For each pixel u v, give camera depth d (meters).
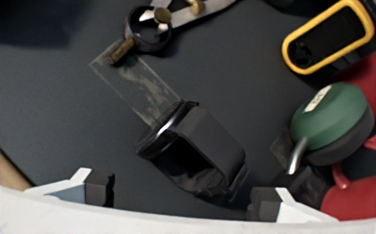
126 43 0.229
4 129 0.182
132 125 0.227
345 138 0.233
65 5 0.227
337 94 0.245
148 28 0.257
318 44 0.286
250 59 0.302
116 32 0.242
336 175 0.294
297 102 0.318
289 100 0.313
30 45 0.205
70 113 0.208
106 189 0.115
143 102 0.236
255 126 0.281
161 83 0.248
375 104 0.296
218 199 0.242
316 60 0.297
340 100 0.237
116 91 0.228
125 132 0.223
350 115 0.230
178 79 0.256
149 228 0.072
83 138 0.207
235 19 0.310
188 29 0.277
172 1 0.278
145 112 0.234
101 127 0.215
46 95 0.203
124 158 0.217
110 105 0.223
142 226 0.072
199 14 0.276
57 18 0.221
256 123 0.282
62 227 0.066
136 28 0.252
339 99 0.238
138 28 0.253
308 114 0.257
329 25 0.266
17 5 0.207
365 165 0.356
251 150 0.271
